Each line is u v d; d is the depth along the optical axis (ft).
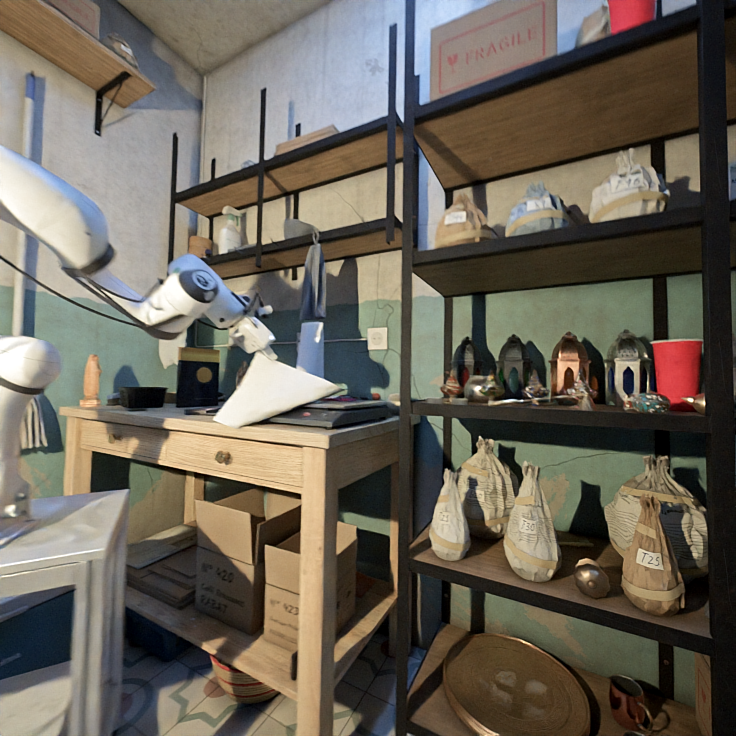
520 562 2.581
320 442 2.512
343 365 4.776
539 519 2.601
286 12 5.312
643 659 3.165
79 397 4.765
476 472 3.277
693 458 3.066
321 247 4.428
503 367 3.404
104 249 2.201
